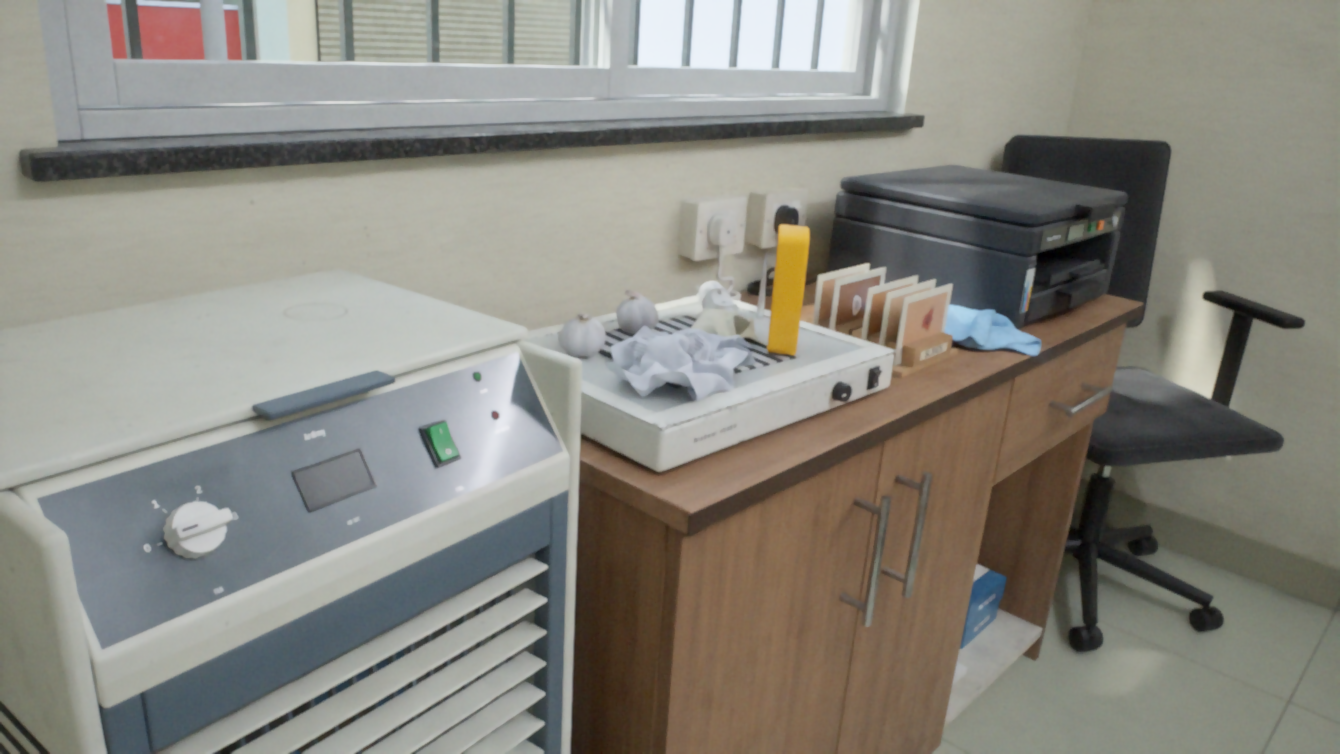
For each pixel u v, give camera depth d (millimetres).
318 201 1012
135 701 551
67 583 503
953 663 1534
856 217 1576
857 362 1108
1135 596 2208
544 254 1261
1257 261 2172
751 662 1050
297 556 626
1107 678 1911
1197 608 2085
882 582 1244
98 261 873
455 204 1139
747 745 1097
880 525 1099
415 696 764
